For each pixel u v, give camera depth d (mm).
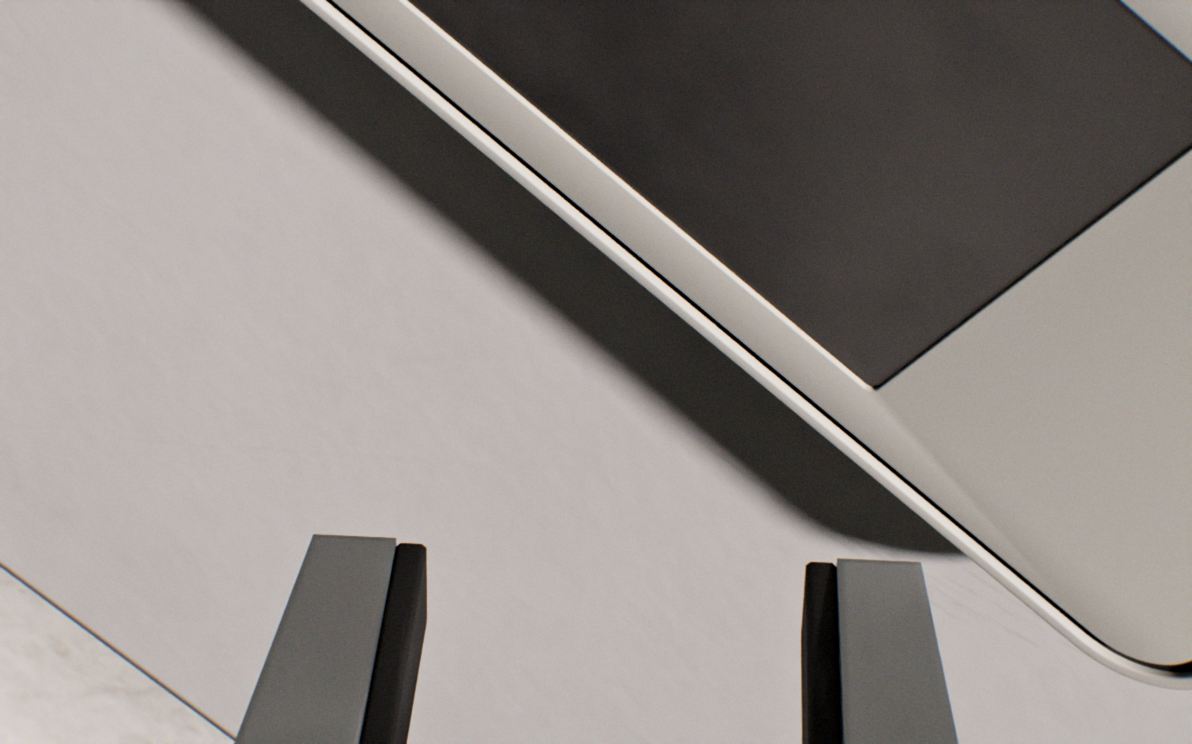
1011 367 366
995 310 360
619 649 519
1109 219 339
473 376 482
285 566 561
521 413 482
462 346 477
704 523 477
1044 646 452
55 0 468
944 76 337
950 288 362
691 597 495
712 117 363
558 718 548
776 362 390
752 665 500
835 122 352
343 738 180
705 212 377
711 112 362
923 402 380
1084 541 383
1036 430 372
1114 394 359
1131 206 335
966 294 362
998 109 336
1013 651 458
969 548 397
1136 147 329
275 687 185
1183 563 375
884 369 380
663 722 529
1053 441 372
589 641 522
